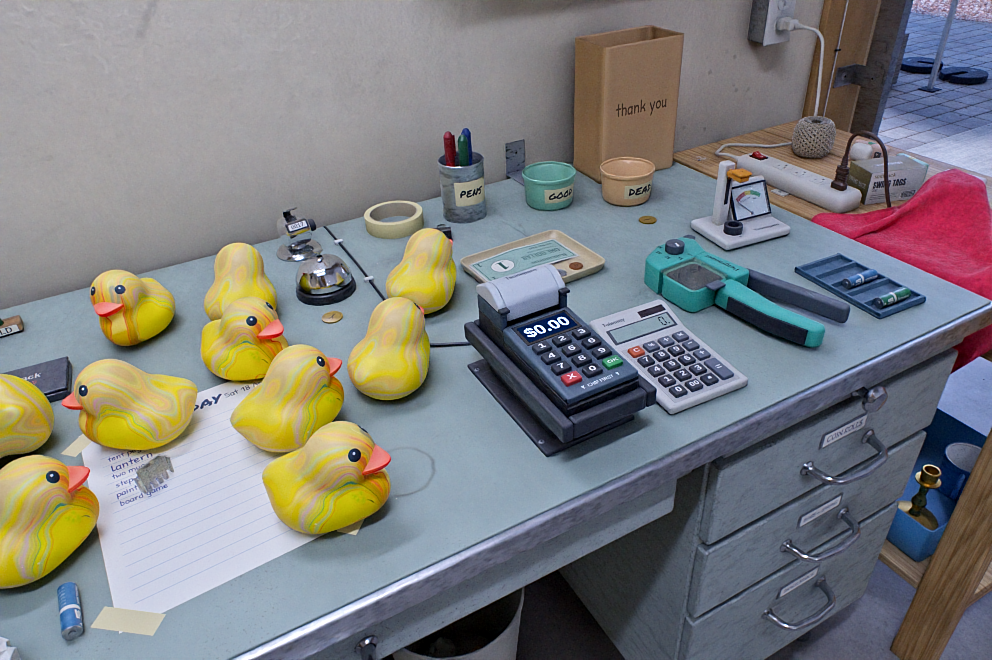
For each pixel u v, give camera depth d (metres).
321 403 0.703
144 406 0.698
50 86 0.910
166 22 0.937
